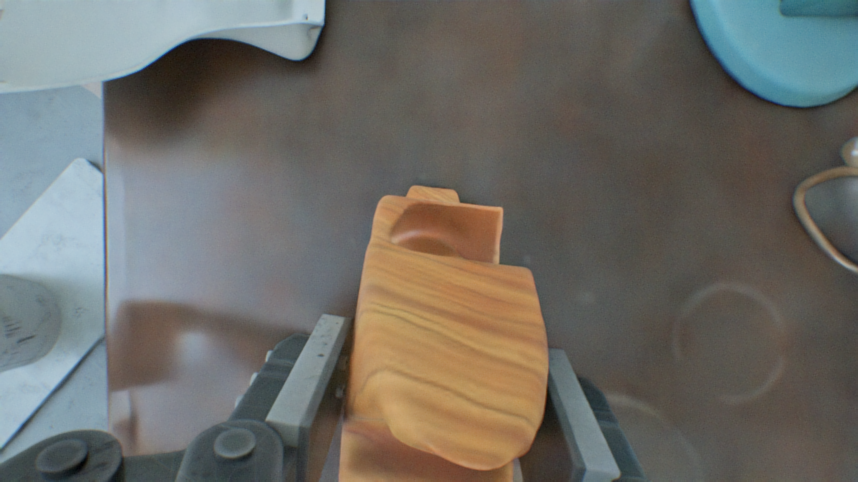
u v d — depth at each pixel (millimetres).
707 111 219
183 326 205
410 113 213
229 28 185
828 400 214
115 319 204
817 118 221
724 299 215
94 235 490
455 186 213
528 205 213
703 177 217
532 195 214
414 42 215
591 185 215
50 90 505
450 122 214
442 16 216
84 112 506
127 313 205
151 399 203
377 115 213
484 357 68
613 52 218
